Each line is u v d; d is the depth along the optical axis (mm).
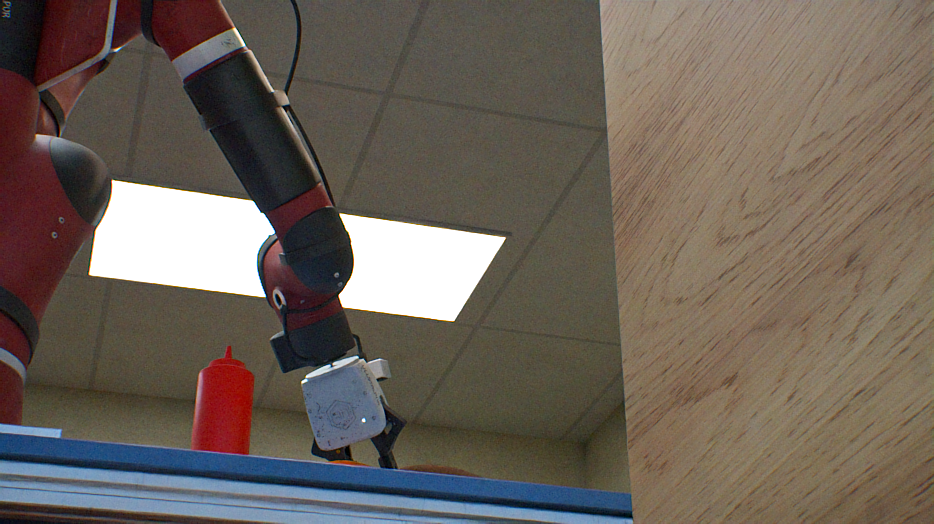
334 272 1807
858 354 540
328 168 4124
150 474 1208
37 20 1483
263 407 5561
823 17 603
